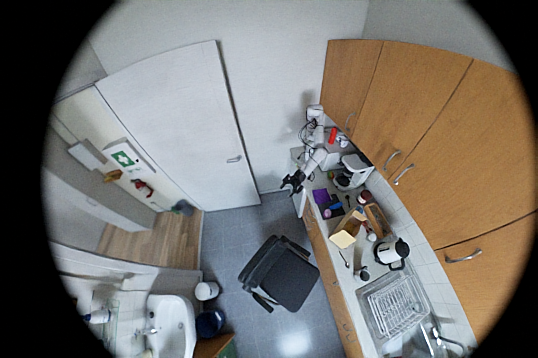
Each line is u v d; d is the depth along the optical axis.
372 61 0.496
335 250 0.857
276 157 1.652
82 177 0.694
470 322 0.176
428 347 0.372
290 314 1.152
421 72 0.313
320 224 0.985
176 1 0.357
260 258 0.832
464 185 0.268
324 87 1.009
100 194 0.894
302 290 0.969
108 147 0.727
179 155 1.045
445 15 0.241
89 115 0.538
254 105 1.077
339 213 1.041
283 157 1.683
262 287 0.993
